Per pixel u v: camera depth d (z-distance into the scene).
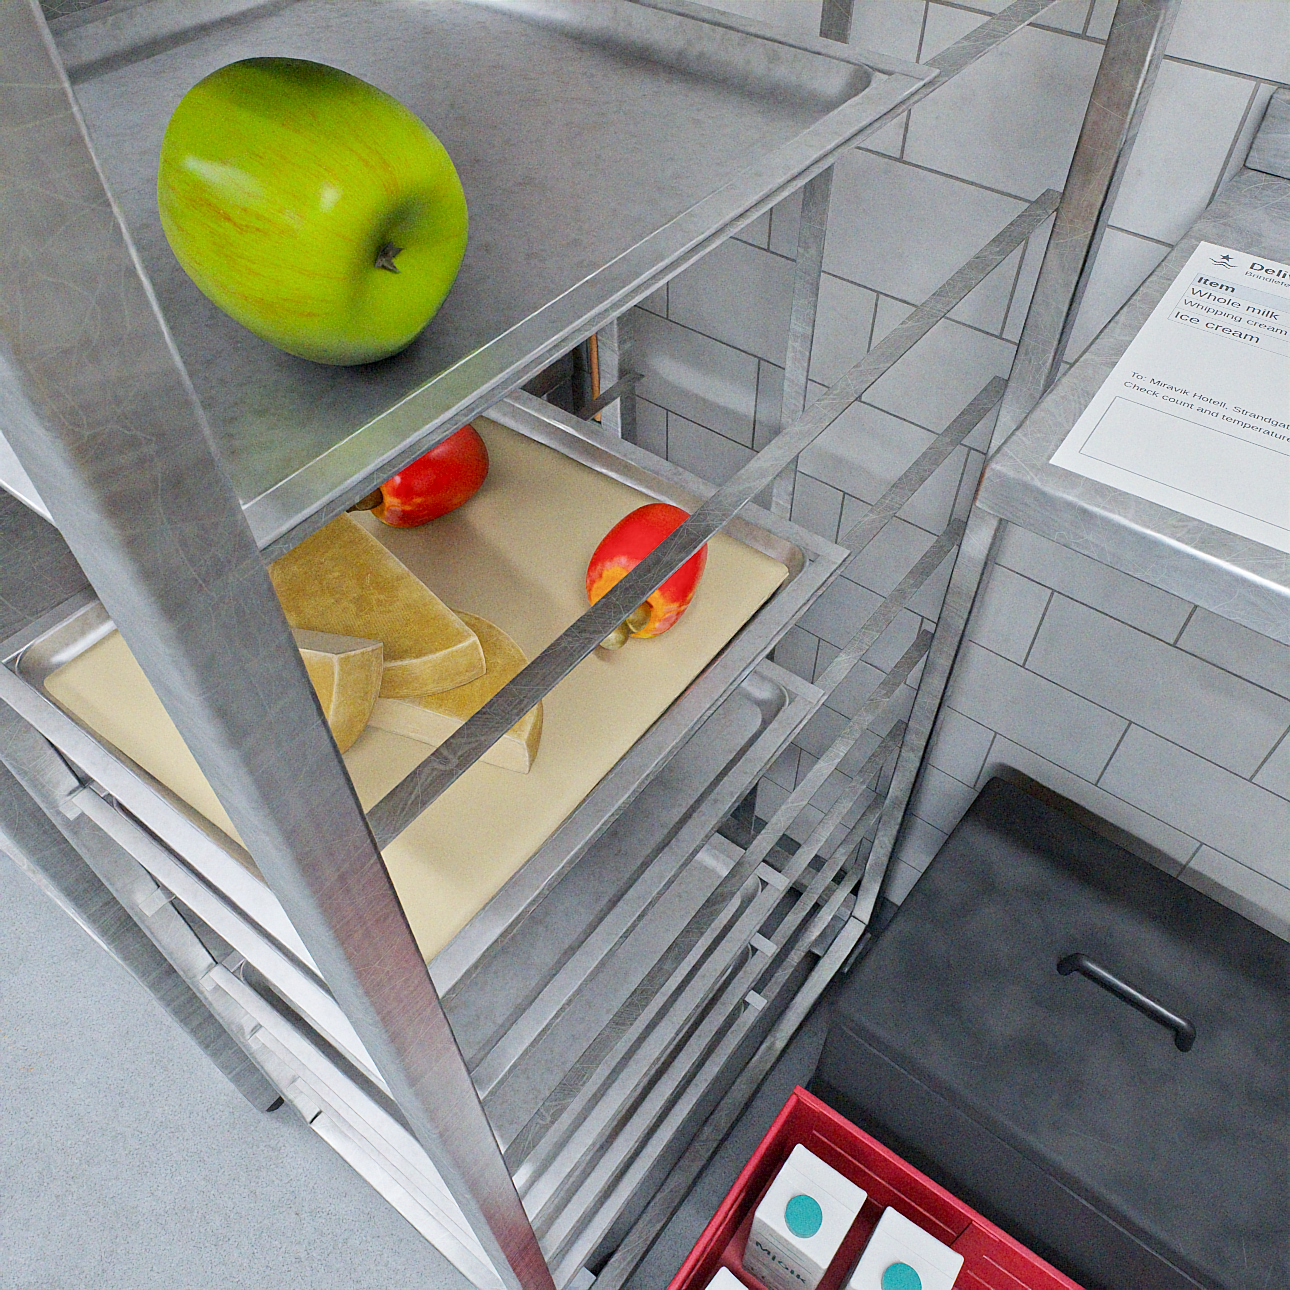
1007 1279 0.911
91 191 0.149
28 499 0.254
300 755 0.246
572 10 0.480
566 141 0.411
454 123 0.422
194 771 0.530
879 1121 0.948
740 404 0.973
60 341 0.156
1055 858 0.943
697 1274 0.915
